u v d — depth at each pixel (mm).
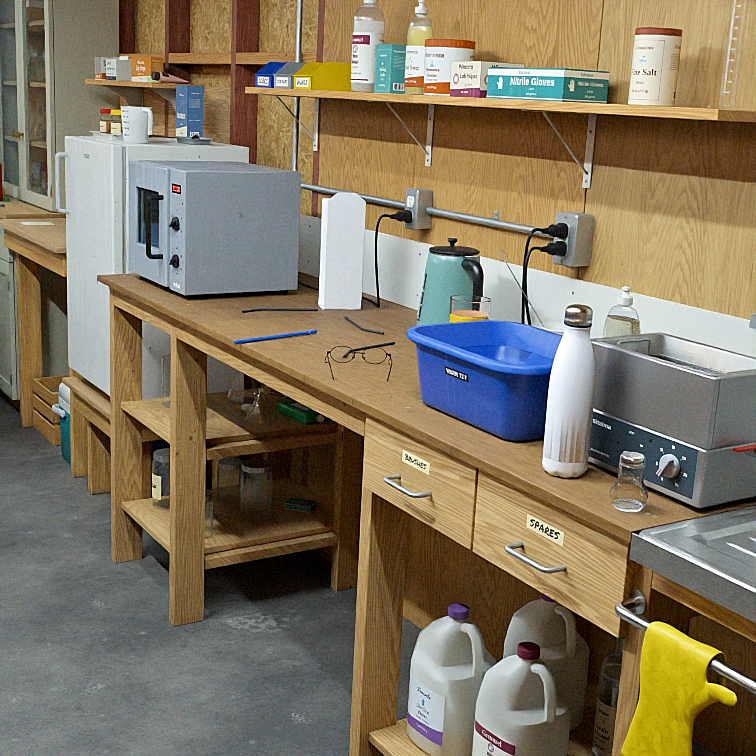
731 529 1569
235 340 2537
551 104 2237
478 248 2823
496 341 2208
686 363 1794
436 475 1947
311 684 2877
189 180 2941
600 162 2432
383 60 2877
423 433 1948
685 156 2230
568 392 1702
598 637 2570
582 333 1694
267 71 3351
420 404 2117
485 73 2496
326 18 3352
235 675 2902
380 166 3172
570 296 2532
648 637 1486
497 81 2435
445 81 2642
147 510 3445
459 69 2561
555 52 2522
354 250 2972
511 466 1784
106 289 3607
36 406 4797
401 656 3044
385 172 3153
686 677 1431
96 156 3578
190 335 2865
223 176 2988
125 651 2996
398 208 3113
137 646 3026
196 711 2726
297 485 3729
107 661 2940
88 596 3305
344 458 3319
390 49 2839
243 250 3068
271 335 2647
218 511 3466
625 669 1614
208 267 3026
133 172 3225
